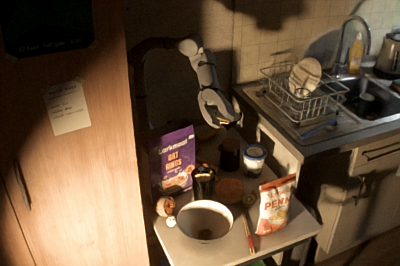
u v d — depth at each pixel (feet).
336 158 6.008
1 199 3.460
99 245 4.252
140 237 4.441
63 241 4.017
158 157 4.620
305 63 5.950
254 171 5.348
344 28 6.294
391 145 5.838
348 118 5.711
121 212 4.136
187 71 5.977
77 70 3.166
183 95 6.167
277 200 4.352
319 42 6.678
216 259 4.300
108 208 4.037
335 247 6.739
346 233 6.643
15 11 2.719
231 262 4.270
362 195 6.210
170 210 4.779
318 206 6.726
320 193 6.596
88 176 3.737
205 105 4.495
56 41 2.969
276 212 4.423
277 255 6.164
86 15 2.965
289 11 6.110
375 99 6.711
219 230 4.525
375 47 7.305
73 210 3.867
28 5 2.738
